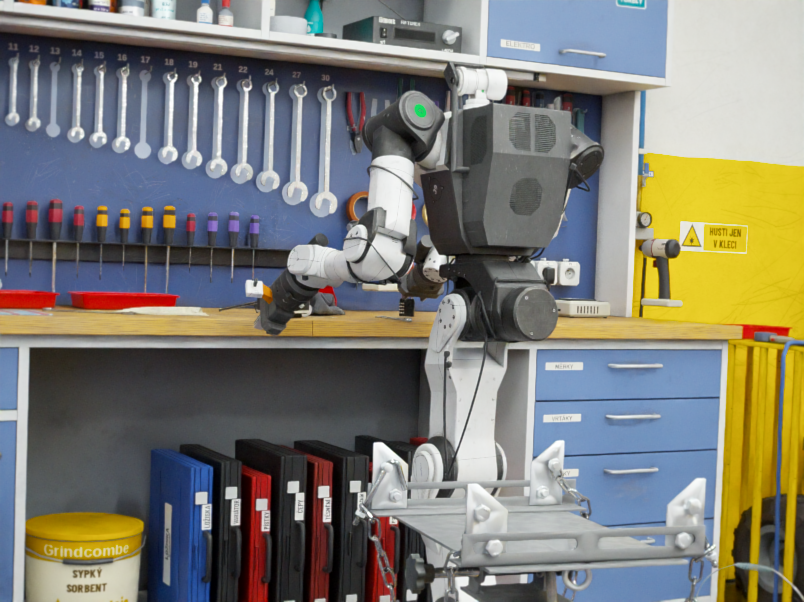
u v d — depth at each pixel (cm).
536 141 297.6
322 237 302.9
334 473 349.2
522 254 295.3
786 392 487.4
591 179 440.2
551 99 431.8
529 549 158.3
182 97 375.9
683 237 462.5
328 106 392.9
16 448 301.8
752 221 476.6
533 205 297.0
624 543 163.6
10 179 355.3
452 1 396.3
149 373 377.2
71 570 320.2
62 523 333.4
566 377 368.8
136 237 371.6
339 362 403.9
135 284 372.0
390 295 408.3
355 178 401.3
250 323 322.3
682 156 461.1
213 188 381.2
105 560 321.4
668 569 388.0
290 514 337.6
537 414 365.0
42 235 359.8
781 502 417.3
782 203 482.7
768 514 419.2
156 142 373.0
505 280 284.6
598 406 374.1
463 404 298.0
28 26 328.8
